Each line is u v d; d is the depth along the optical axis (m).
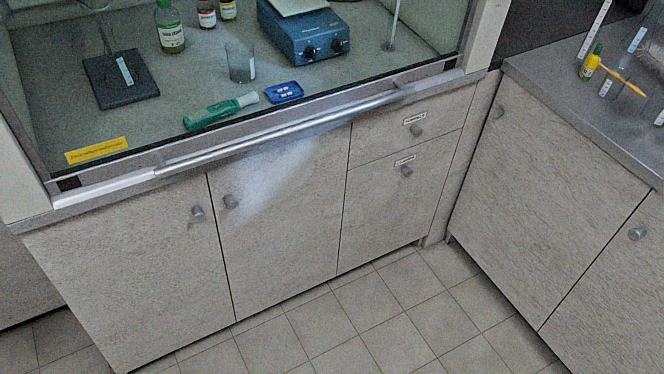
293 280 1.692
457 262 2.017
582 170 1.318
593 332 1.484
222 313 1.610
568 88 1.321
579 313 1.508
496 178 1.631
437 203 1.829
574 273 1.469
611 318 1.405
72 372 1.664
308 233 1.535
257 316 1.822
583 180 1.326
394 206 1.686
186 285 1.406
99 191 1.011
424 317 1.849
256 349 1.740
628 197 1.225
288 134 1.102
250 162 1.191
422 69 1.271
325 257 1.693
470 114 1.525
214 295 1.513
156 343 1.537
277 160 1.233
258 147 1.140
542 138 1.401
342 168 1.390
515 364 1.746
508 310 1.884
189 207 1.194
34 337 1.739
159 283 1.339
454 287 1.939
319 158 1.309
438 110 1.427
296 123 1.116
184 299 1.449
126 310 1.349
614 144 1.186
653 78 1.366
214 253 1.368
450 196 1.842
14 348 1.711
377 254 1.875
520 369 1.735
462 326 1.832
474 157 1.694
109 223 1.103
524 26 1.522
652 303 1.270
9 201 0.920
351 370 1.706
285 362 1.714
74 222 1.054
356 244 1.738
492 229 1.741
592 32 1.323
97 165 0.992
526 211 1.558
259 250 1.466
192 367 1.690
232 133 1.102
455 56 1.303
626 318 1.358
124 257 1.202
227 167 1.164
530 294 1.680
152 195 1.109
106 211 1.076
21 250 1.462
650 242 1.215
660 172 1.125
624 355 1.410
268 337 1.771
